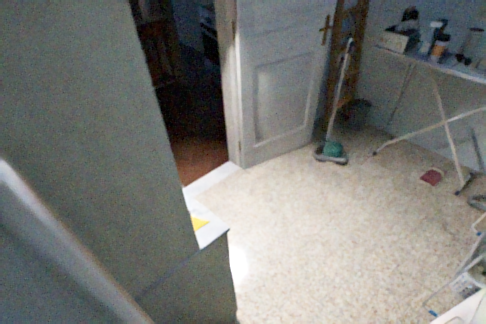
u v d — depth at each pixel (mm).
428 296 1829
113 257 688
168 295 982
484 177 2568
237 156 2537
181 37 4466
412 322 1720
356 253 2033
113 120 500
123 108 501
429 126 2691
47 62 389
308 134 2764
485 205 2347
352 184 2493
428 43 1982
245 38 1757
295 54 2047
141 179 617
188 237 871
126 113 510
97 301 288
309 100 2453
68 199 522
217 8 1717
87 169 516
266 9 1713
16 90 382
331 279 1899
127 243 696
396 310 1767
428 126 2697
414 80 2553
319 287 1861
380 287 1866
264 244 2075
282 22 1832
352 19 1888
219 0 1672
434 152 2797
